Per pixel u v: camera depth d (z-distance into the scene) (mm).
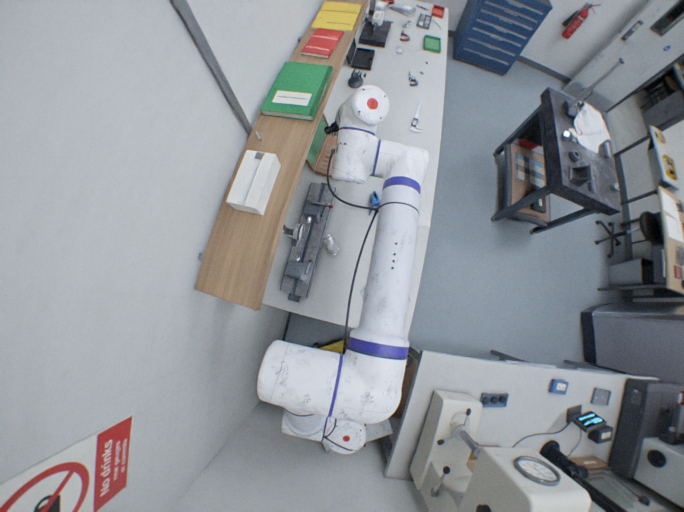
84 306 250
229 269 505
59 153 180
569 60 2131
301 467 872
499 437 922
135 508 335
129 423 341
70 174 200
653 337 1119
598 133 1213
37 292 182
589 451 876
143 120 284
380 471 943
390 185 550
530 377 978
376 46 1297
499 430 929
